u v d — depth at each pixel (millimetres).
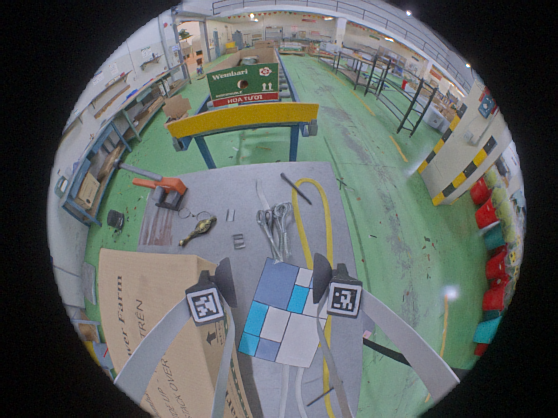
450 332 658
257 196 374
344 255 322
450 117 1711
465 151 669
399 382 539
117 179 1346
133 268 150
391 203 1252
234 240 330
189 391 82
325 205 368
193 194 374
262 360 227
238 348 235
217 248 321
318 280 100
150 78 1674
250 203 366
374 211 1211
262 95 596
